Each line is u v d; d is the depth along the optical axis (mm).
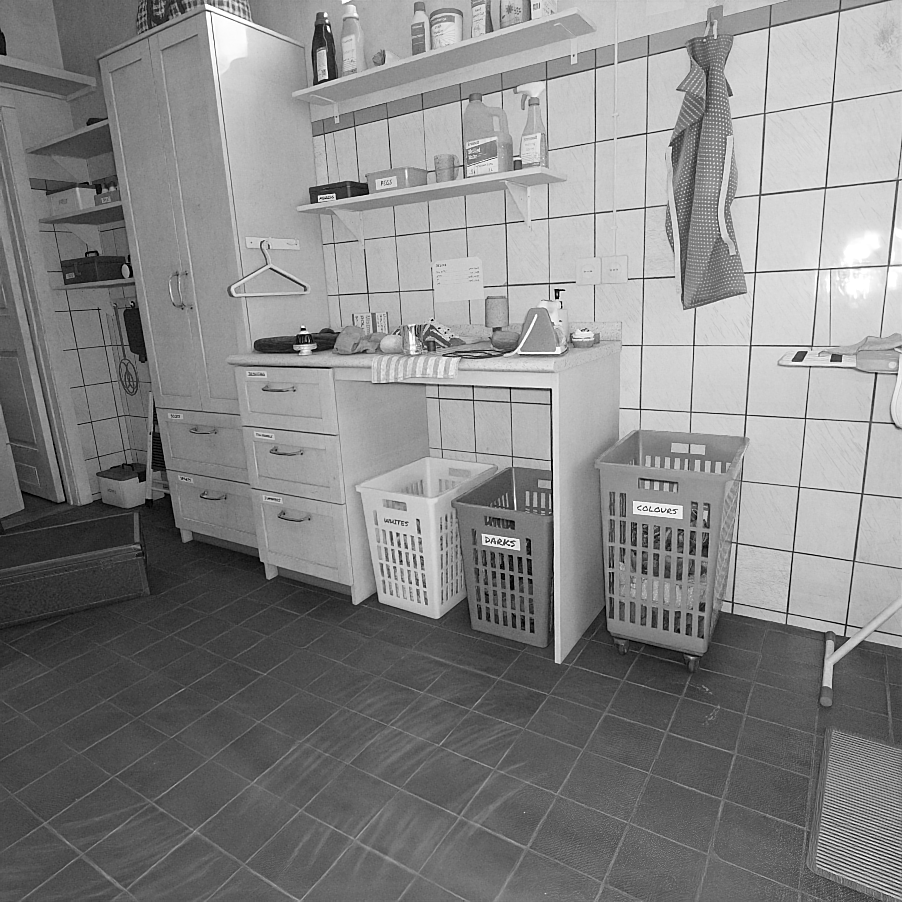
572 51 1861
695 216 1699
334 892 1134
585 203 1952
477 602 1957
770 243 1709
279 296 2387
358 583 2199
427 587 2055
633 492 1626
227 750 1514
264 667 1854
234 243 2195
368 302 2504
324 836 1256
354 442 2113
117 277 3136
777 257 1708
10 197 3108
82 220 3159
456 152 2145
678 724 1523
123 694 1756
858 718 1505
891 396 1643
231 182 2160
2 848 1259
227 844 1248
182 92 2169
